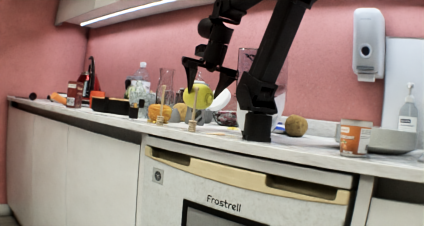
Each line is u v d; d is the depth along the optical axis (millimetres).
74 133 1164
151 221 828
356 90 1103
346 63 1132
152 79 1819
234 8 813
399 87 984
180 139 764
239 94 725
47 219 1354
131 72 1956
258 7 1397
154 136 846
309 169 566
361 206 507
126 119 987
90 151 1074
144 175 854
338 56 1154
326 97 1178
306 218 560
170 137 786
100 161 1027
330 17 1178
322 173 549
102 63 2198
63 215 1223
